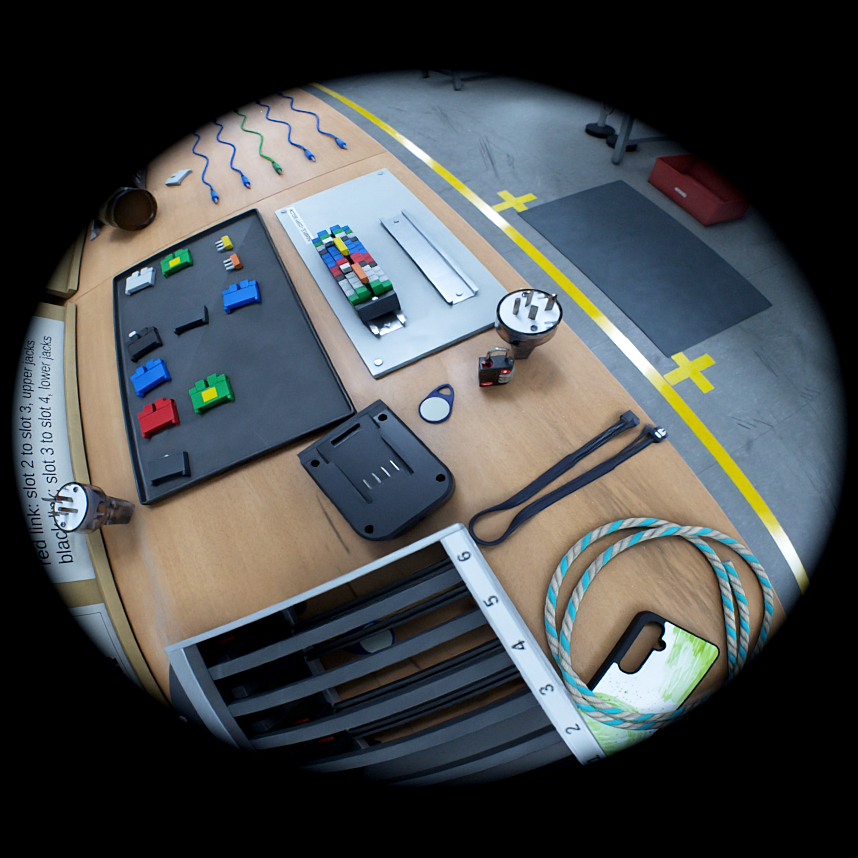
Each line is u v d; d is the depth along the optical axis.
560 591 0.278
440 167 1.713
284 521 0.319
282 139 0.542
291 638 0.172
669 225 1.444
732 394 1.168
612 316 1.316
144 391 0.378
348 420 0.317
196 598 0.303
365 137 0.512
